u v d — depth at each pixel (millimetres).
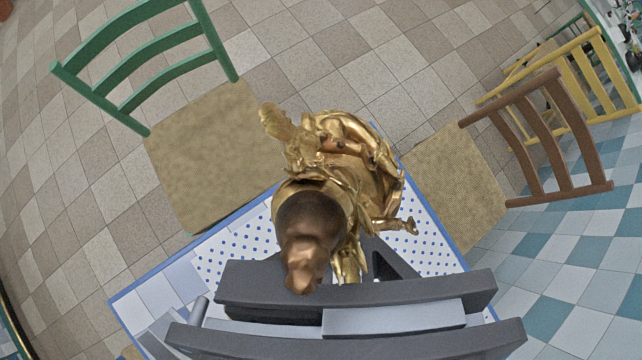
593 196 767
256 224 467
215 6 1350
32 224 1019
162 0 436
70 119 1157
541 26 1605
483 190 828
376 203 155
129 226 1108
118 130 1180
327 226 61
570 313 475
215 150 778
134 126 675
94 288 1022
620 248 472
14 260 946
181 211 728
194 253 447
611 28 720
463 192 825
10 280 908
